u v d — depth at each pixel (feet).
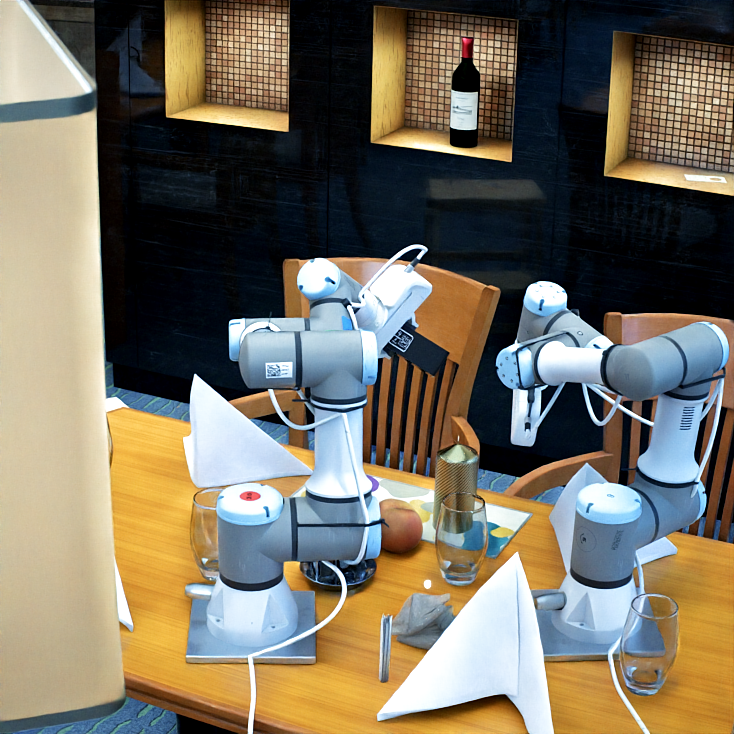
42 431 2.015
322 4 12.681
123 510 7.793
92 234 1.943
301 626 6.712
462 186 12.731
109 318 14.947
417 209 12.999
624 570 6.551
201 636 6.608
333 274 7.028
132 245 14.495
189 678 6.363
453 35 13.031
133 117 13.957
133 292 14.694
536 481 8.954
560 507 7.382
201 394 7.858
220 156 13.688
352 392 6.304
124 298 14.771
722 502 12.807
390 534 7.321
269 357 6.219
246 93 14.154
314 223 13.505
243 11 13.847
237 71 14.110
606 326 9.292
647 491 6.654
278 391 10.157
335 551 6.467
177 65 13.784
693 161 12.472
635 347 6.223
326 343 6.263
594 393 12.879
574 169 12.226
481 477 13.615
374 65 12.714
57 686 2.195
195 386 7.840
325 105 13.025
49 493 2.058
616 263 12.360
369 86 12.773
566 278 12.611
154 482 8.106
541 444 13.289
